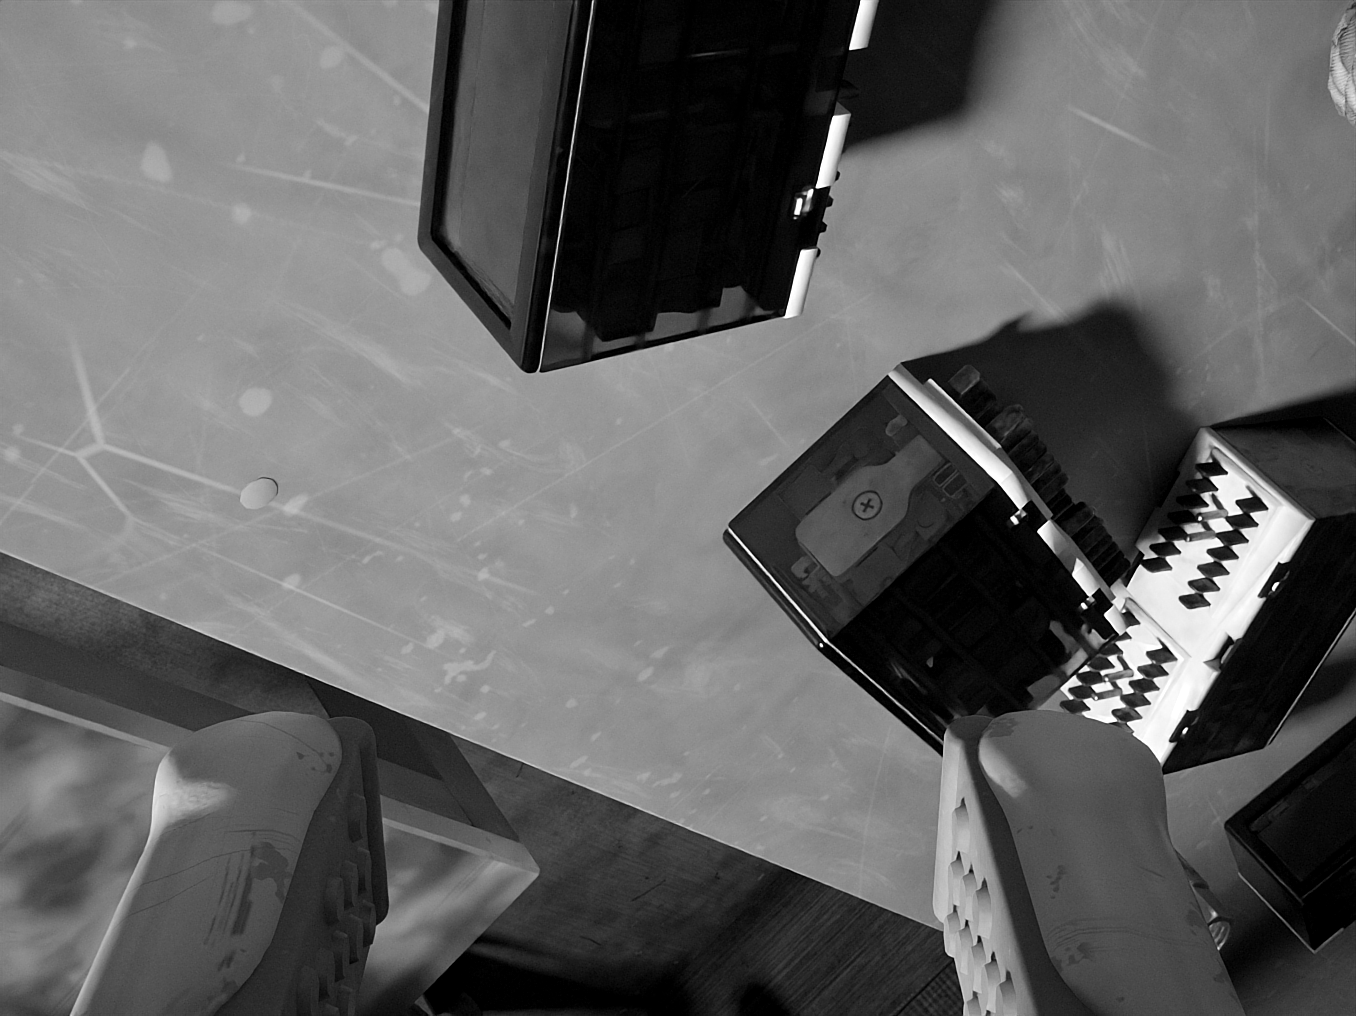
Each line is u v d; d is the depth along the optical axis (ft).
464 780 2.505
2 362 1.056
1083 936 0.365
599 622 1.478
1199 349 1.680
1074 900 0.374
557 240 1.026
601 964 8.382
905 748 1.850
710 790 1.713
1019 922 0.373
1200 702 1.803
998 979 0.382
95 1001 0.356
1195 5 1.390
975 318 1.486
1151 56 1.400
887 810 1.909
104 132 1.001
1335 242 1.686
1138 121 1.439
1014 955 0.368
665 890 8.273
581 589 1.441
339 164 1.090
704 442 1.409
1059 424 1.638
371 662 1.369
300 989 0.365
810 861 1.892
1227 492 1.737
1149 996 0.350
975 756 0.422
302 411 1.190
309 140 1.069
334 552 1.281
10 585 5.367
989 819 0.402
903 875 2.017
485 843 2.388
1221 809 2.355
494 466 1.310
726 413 1.402
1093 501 1.746
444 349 1.219
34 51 0.954
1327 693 2.301
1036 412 1.609
